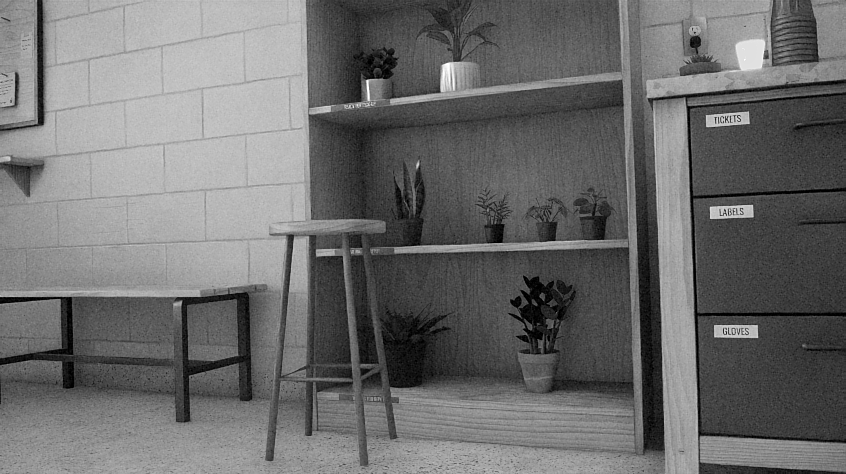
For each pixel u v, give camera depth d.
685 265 1.519
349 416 2.159
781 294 1.451
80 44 3.093
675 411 1.524
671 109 1.533
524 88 1.963
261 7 2.739
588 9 2.260
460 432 2.026
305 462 1.867
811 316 1.430
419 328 2.468
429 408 2.062
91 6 3.071
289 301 2.679
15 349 3.228
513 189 2.348
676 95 1.512
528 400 1.989
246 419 2.377
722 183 1.495
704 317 1.506
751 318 1.471
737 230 1.483
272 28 2.719
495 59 2.374
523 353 2.087
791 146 1.446
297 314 2.665
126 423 2.357
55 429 2.292
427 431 2.063
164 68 2.914
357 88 2.537
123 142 2.993
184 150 2.871
